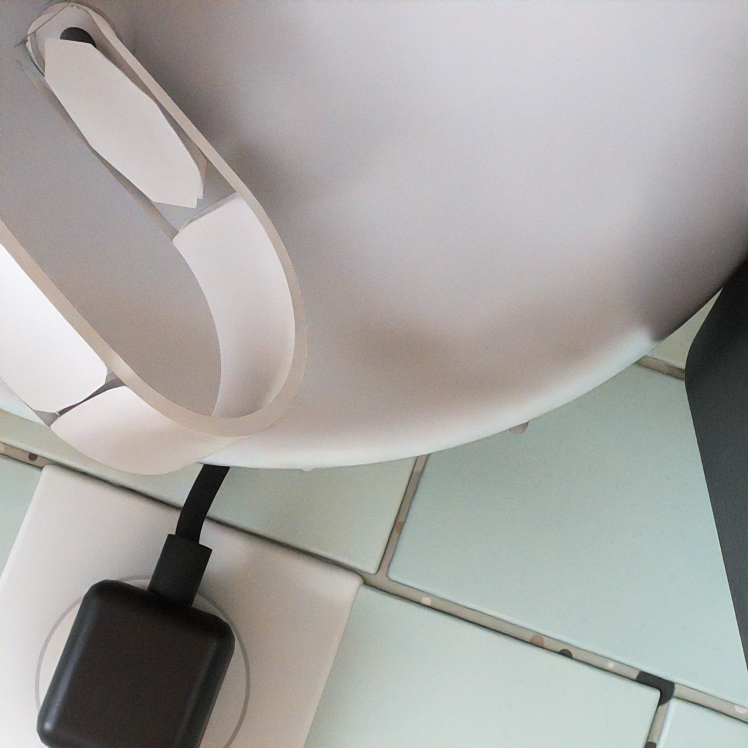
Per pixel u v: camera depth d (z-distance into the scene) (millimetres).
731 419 120
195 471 381
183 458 95
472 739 372
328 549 379
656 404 391
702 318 396
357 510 381
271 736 369
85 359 88
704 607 381
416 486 385
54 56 100
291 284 104
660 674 378
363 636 375
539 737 373
